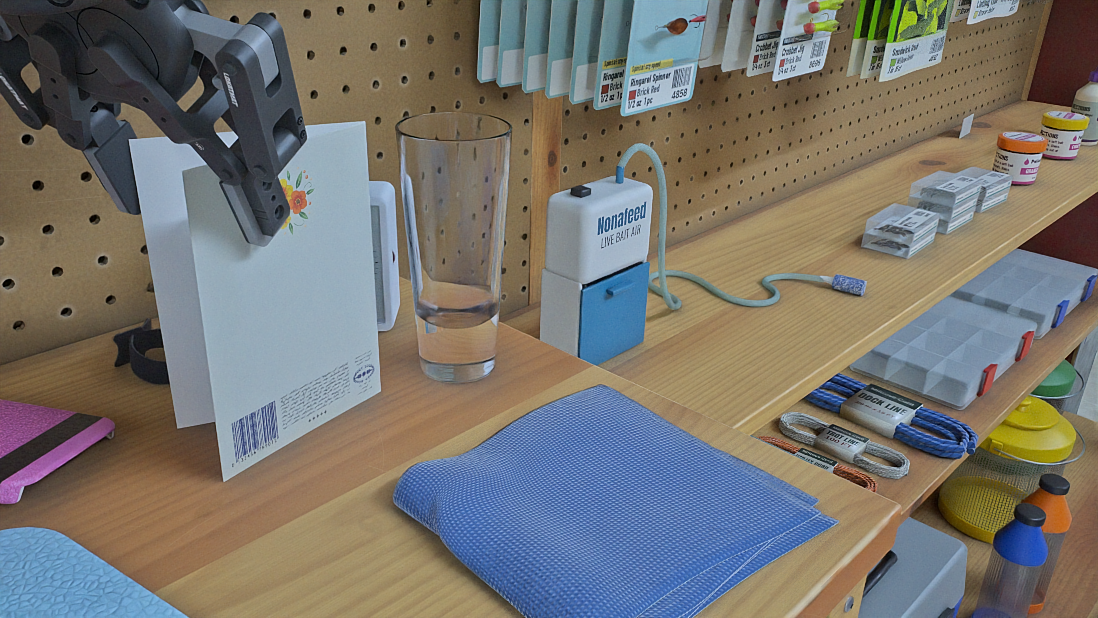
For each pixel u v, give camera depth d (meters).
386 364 0.537
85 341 0.553
